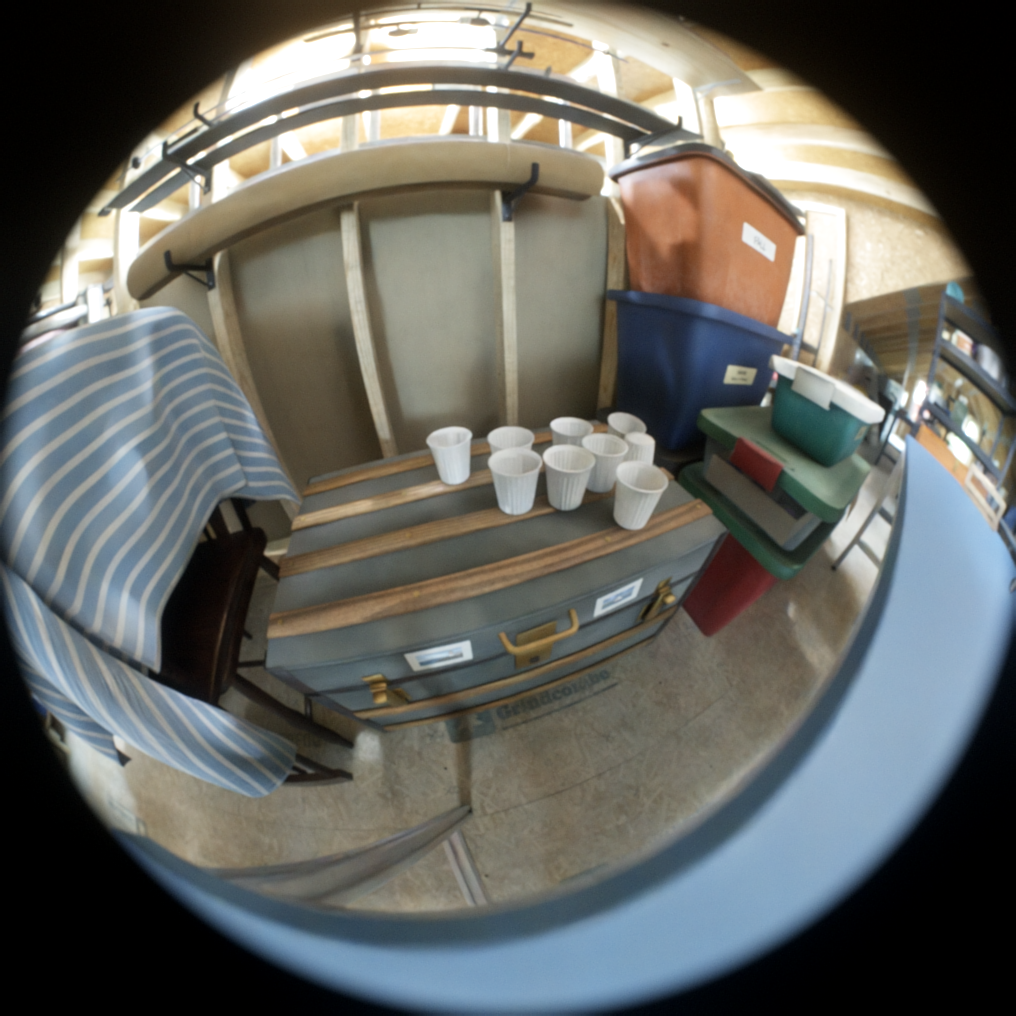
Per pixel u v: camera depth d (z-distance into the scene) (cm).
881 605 5.8
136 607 12.8
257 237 37.6
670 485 54.3
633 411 87.0
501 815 42.2
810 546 45.5
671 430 73.2
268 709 34.5
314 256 50.6
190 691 19.4
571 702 64.4
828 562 86.3
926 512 8.9
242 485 36.0
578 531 45.5
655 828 34.8
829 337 131.2
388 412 93.9
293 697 60.0
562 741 56.5
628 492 39.6
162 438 20.7
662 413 73.9
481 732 59.0
